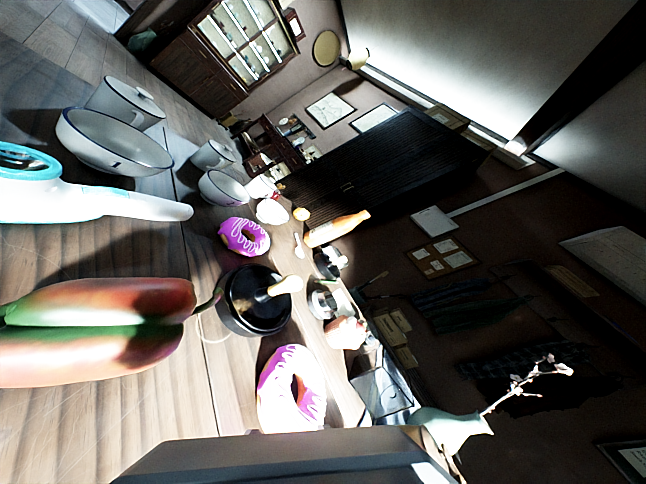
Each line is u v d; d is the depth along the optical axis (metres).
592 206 1.492
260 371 0.210
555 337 1.358
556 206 1.575
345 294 0.613
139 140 0.244
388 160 1.653
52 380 0.086
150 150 0.253
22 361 0.079
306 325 0.335
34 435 0.094
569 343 1.258
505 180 1.771
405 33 1.997
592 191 1.499
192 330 0.182
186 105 2.549
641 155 1.177
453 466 0.432
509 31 1.297
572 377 1.275
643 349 1.085
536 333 1.399
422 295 1.672
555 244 1.507
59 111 0.222
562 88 1.178
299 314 0.339
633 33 0.856
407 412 0.423
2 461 0.085
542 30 1.167
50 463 0.093
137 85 1.822
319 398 0.213
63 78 0.259
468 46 1.576
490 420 1.355
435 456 0.248
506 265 1.545
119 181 0.225
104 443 0.108
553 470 1.192
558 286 1.323
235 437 0.068
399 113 1.756
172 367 0.153
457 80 1.867
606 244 1.266
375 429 0.072
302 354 0.234
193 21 2.091
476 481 1.296
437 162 1.489
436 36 1.743
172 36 2.159
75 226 0.162
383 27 2.188
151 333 0.109
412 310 1.738
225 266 0.272
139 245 0.195
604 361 1.231
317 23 2.633
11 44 0.229
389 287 1.870
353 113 2.753
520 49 1.314
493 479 1.271
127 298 0.108
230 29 2.390
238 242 0.288
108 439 0.109
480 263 1.635
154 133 0.346
